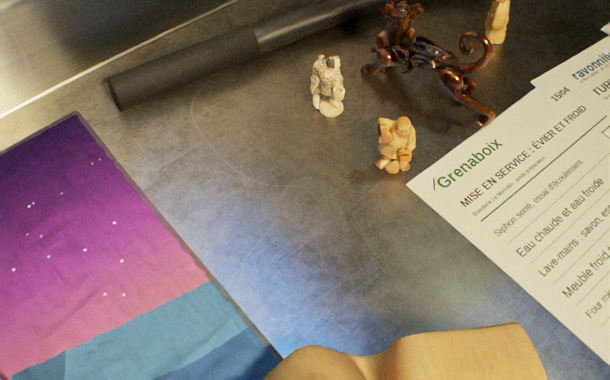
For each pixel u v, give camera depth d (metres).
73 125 0.537
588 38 0.620
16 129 0.535
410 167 0.517
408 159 0.502
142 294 0.444
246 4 0.637
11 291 0.443
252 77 0.575
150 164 0.514
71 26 0.532
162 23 0.597
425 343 0.381
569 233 0.479
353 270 0.460
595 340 0.427
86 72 0.574
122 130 0.535
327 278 0.456
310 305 0.443
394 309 0.442
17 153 0.518
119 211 0.486
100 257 0.461
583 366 0.417
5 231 0.473
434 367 0.375
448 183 0.505
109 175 0.506
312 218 0.486
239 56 0.564
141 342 0.423
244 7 0.635
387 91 0.567
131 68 0.580
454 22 0.627
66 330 0.427
